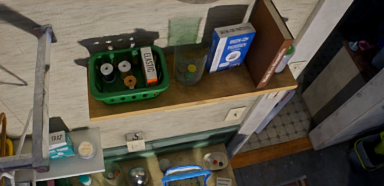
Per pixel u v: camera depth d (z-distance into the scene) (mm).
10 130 817
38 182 1155
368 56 1983
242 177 2235
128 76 580
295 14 668
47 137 424
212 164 1342
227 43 581
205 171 1089
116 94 540
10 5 438
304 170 2324
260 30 594
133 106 598
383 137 2267
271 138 2454
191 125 1144
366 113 1775
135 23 569
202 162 1347
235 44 596
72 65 631
